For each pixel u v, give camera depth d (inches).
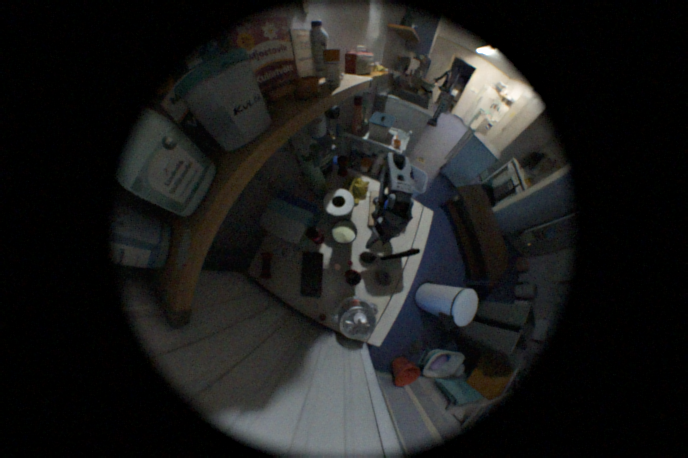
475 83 46.62
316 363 7.46
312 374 6.00
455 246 52.20
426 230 17.98
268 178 16.82
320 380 5.66
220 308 6.97
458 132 87.26
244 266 19.91
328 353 9.42
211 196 4.34
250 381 3.13
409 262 16.65
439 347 37.81
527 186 24.34
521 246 42.70
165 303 2.50
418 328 41.92
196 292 6.11
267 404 2.26
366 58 11.00
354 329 9.98
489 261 32.75
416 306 44.98
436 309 31.40
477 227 36.81
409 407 15.38
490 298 42.65
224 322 6.10
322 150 14.74
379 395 5.08
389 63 22.85
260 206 18.56
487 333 21.11
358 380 6.64
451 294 28.29
